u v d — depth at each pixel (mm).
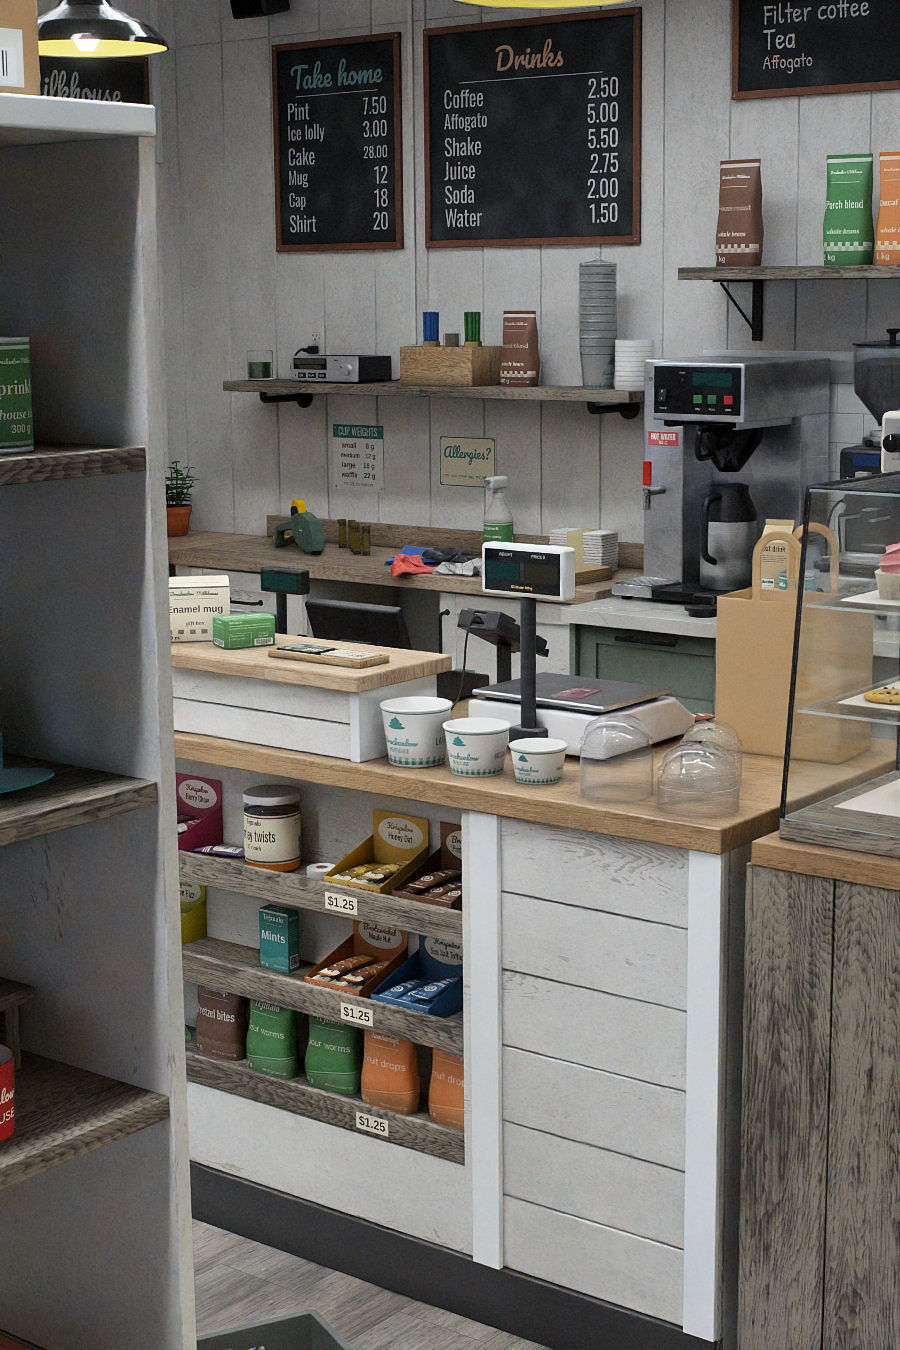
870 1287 2993
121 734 2163
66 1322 2369
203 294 6716
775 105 5382
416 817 3601
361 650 3671
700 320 5614
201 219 6673
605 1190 3286
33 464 1966
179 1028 2197
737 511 5204
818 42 5271
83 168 2074
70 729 2211
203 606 3765
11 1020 2263
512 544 3452
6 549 2231
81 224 2087
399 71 6090
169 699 2135
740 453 5185
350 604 3904
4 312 2177
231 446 6741
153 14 6641
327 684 3463
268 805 3666
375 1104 3624
